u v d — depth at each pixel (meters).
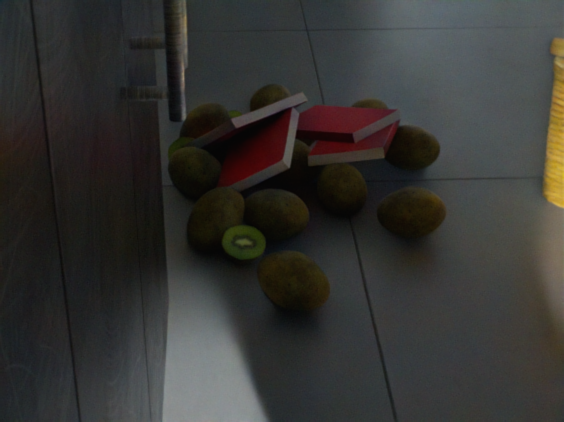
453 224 1.520
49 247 0.410
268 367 1.233
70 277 0.464
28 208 0.367
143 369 0.858
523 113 1.851
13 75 0.346
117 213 0.677
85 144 0.526
